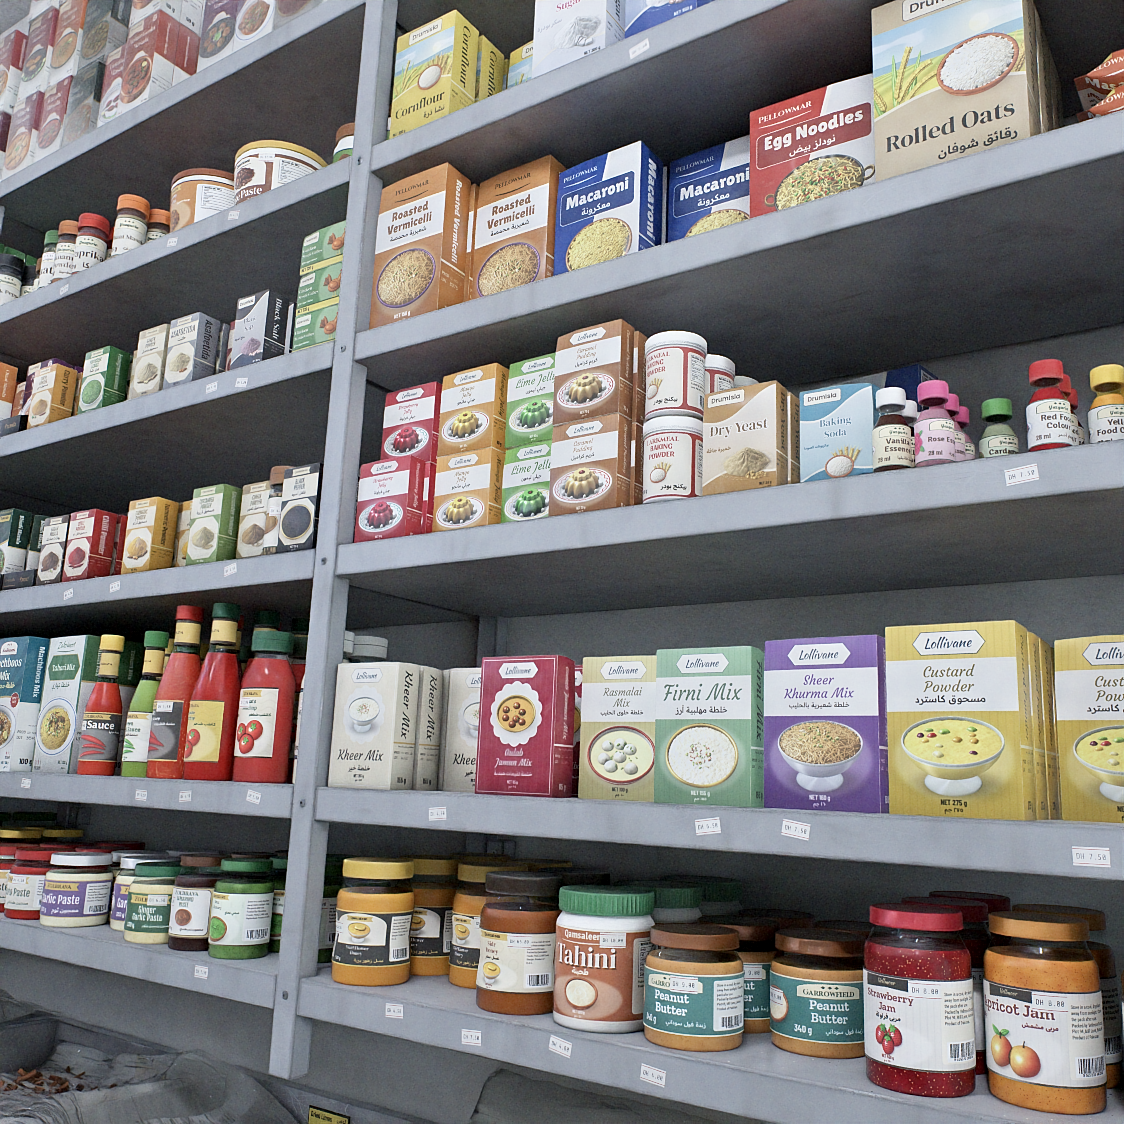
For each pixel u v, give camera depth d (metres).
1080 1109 0.693
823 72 1.038
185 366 1.393
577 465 0.991
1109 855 0.674
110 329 1.716
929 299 0.989
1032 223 0.852
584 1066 0.856
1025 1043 0.709
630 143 1.165
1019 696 0.735
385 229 1.222
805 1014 0.825
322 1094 1.374
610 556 0.989
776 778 0.825
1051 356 1.064
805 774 0.812
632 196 1.091
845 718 0.803
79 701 1.426
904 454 0.821
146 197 1.782
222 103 1.523
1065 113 1.086
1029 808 0.730
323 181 1.288
